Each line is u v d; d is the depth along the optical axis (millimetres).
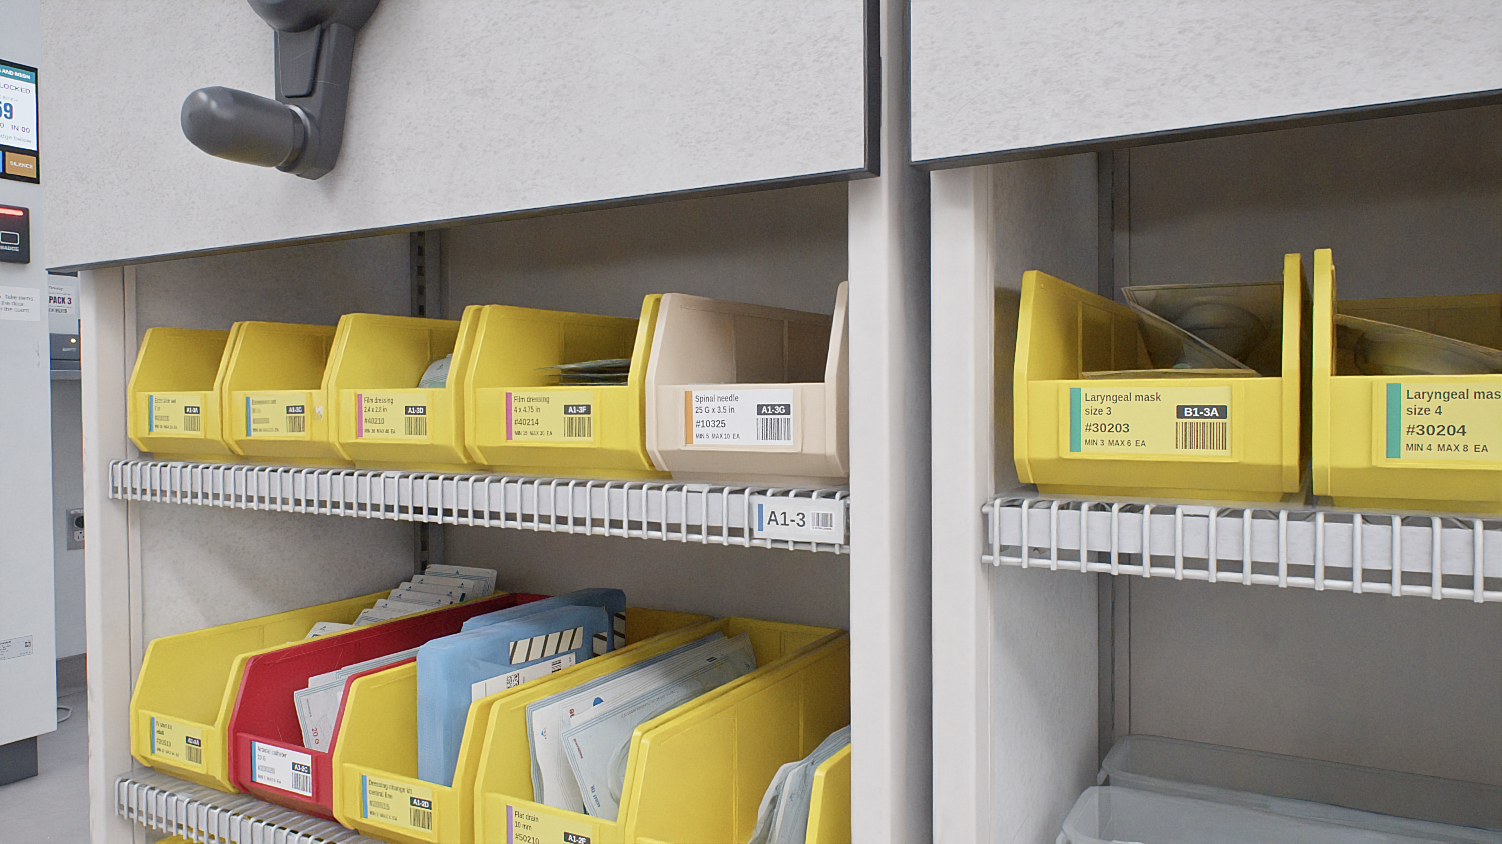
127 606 1018
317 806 883
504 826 772
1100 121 503
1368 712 869
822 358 913
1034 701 733
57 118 958
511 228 1324
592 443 722
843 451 647
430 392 791
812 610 1123
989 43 529
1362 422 491
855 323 601
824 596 1116
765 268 1143
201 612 1097
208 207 850
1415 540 476
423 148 728
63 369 2754
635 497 692
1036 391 576
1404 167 849
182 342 1037
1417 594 477
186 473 937
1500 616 823
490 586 1256
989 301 594
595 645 993
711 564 1186
